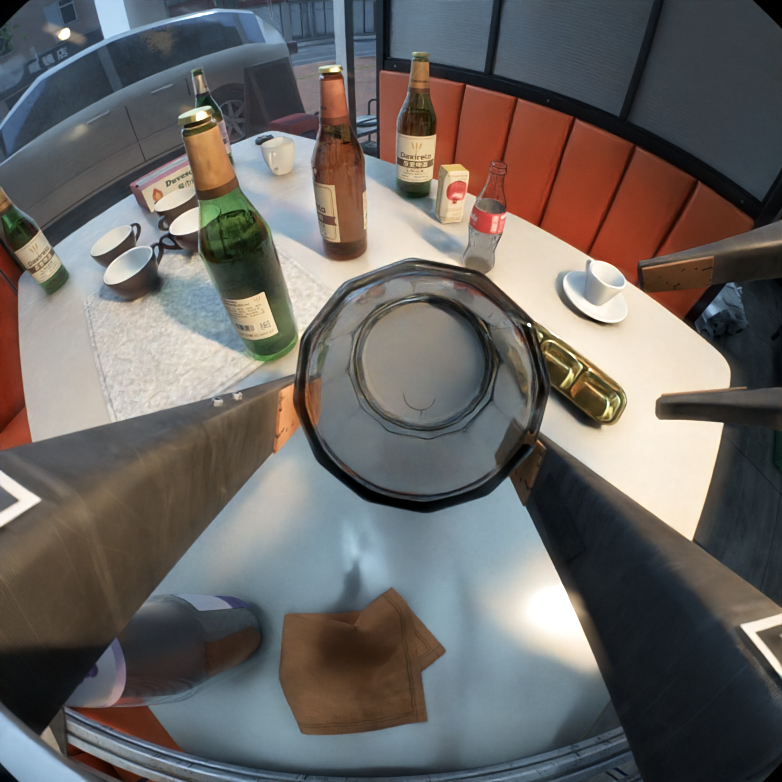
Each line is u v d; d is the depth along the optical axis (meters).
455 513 0.328
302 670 0.234
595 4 0.433
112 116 1.574
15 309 0.584
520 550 0.308
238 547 0.305
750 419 0.080
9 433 0.651
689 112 0.492
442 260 0.525
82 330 0.456
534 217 1.038
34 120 1.150
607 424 0.355
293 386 0.106
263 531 0.315
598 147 0.718
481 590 0.289
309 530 0.318
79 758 0.257
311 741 0.211
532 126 0.806
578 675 0.239
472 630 0.270
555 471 0.088
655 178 0.658
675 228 0.707
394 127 1.135
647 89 0.531
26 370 0.414
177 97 1.852
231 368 0.409
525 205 1.024
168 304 0.472
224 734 0.205
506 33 0.652
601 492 0.067
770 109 0.320
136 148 1.908
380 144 1.258
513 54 0.696
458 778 0.184
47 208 1.616
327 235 0.479
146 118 1.793
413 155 0.546
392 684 0.241
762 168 0.433
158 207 0.564
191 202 0.558
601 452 0.360
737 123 0.413
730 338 1.510
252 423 0.080
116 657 0.094
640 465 0.351
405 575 0.298
